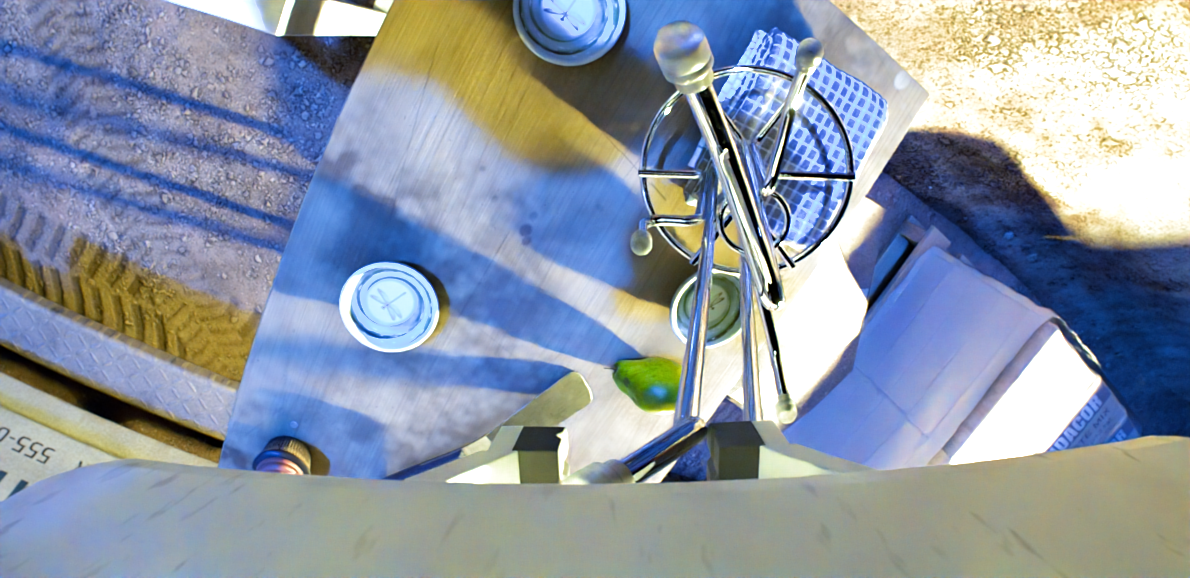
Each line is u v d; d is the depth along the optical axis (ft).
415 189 1.673
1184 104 2.761
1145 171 3.413
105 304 3.965
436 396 1.995
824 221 1.734
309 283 1.720
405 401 1.978
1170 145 3.100
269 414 1.883
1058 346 3.736
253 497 0.230
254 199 3.952
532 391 2.070
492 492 0.244
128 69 3.314
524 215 1.783
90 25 3.105
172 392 3.096
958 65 3.513
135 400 3.058
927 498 0.215
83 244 3.725
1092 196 3.981
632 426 2.240
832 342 4.432
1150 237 4.078
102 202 3.643
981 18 3.049
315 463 2.012
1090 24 2.676
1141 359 6.694
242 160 3.810
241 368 4.495
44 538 0.175
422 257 1.769
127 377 2.983
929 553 0.178
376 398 1.948
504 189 1.733
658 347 2.103
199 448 4.727
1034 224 4.938
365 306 1.765
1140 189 3.616
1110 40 2.692
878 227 4.456
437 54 1.520
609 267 1.922
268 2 1.330
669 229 1.908
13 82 3.078
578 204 1.805
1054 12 2.731
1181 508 0.172
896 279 5.067
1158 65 2.622
